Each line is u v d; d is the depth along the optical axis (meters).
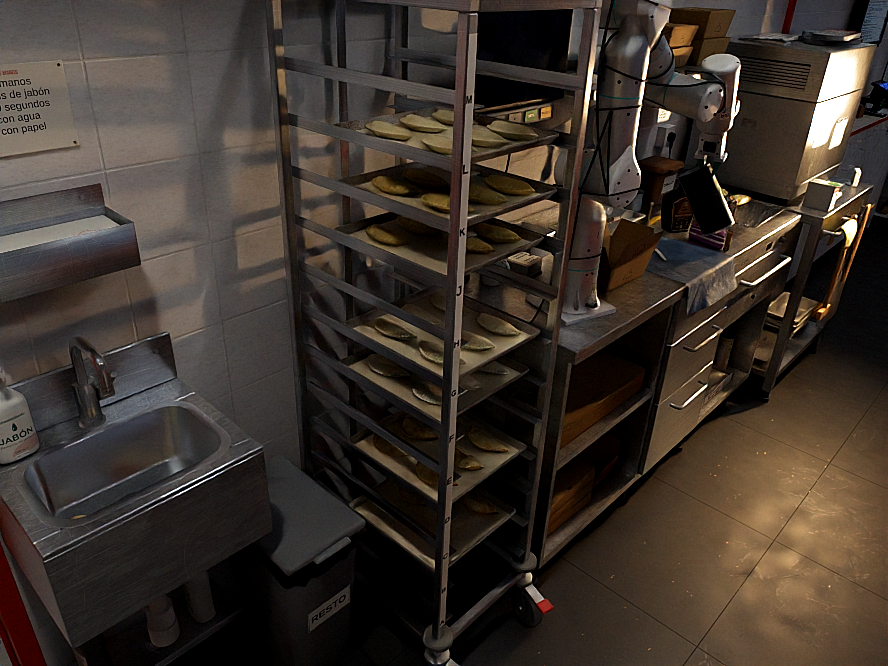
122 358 1.467
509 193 1.479
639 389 2.274
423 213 1.313
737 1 3.014
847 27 4.231
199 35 1.360
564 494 2.163
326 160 1.697
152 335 1.519
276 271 1.705
